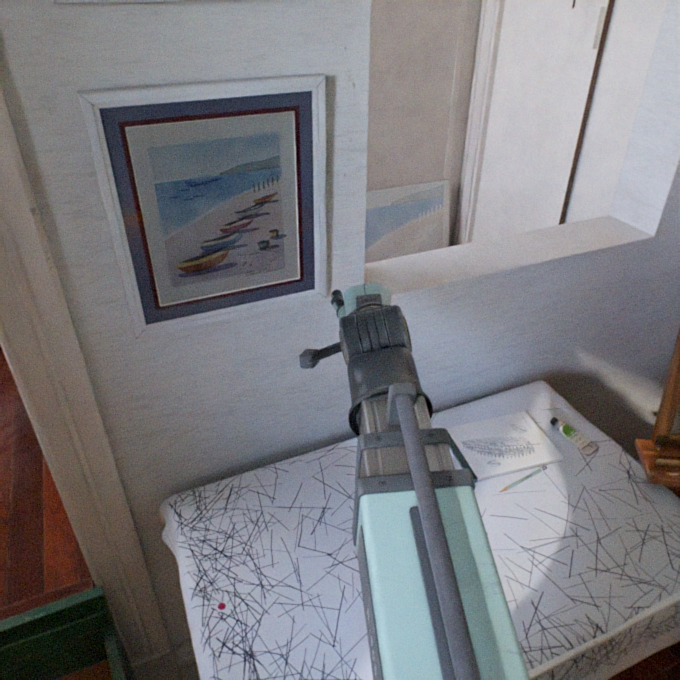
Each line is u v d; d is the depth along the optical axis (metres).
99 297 0.925
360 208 1.040
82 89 0.770
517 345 1.424
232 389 1.129
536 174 1.856
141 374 1.028
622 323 1.561
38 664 1.243
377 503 0.448
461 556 0.420
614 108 1.566
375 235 2.121
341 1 0.847
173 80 0.809
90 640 1.272
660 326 1.646
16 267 0.826
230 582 0.961
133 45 0.768
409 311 1.217
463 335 1.324
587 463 1.189
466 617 0.390
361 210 1.043
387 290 0.793
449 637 0.357
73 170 0.815
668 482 1.105
